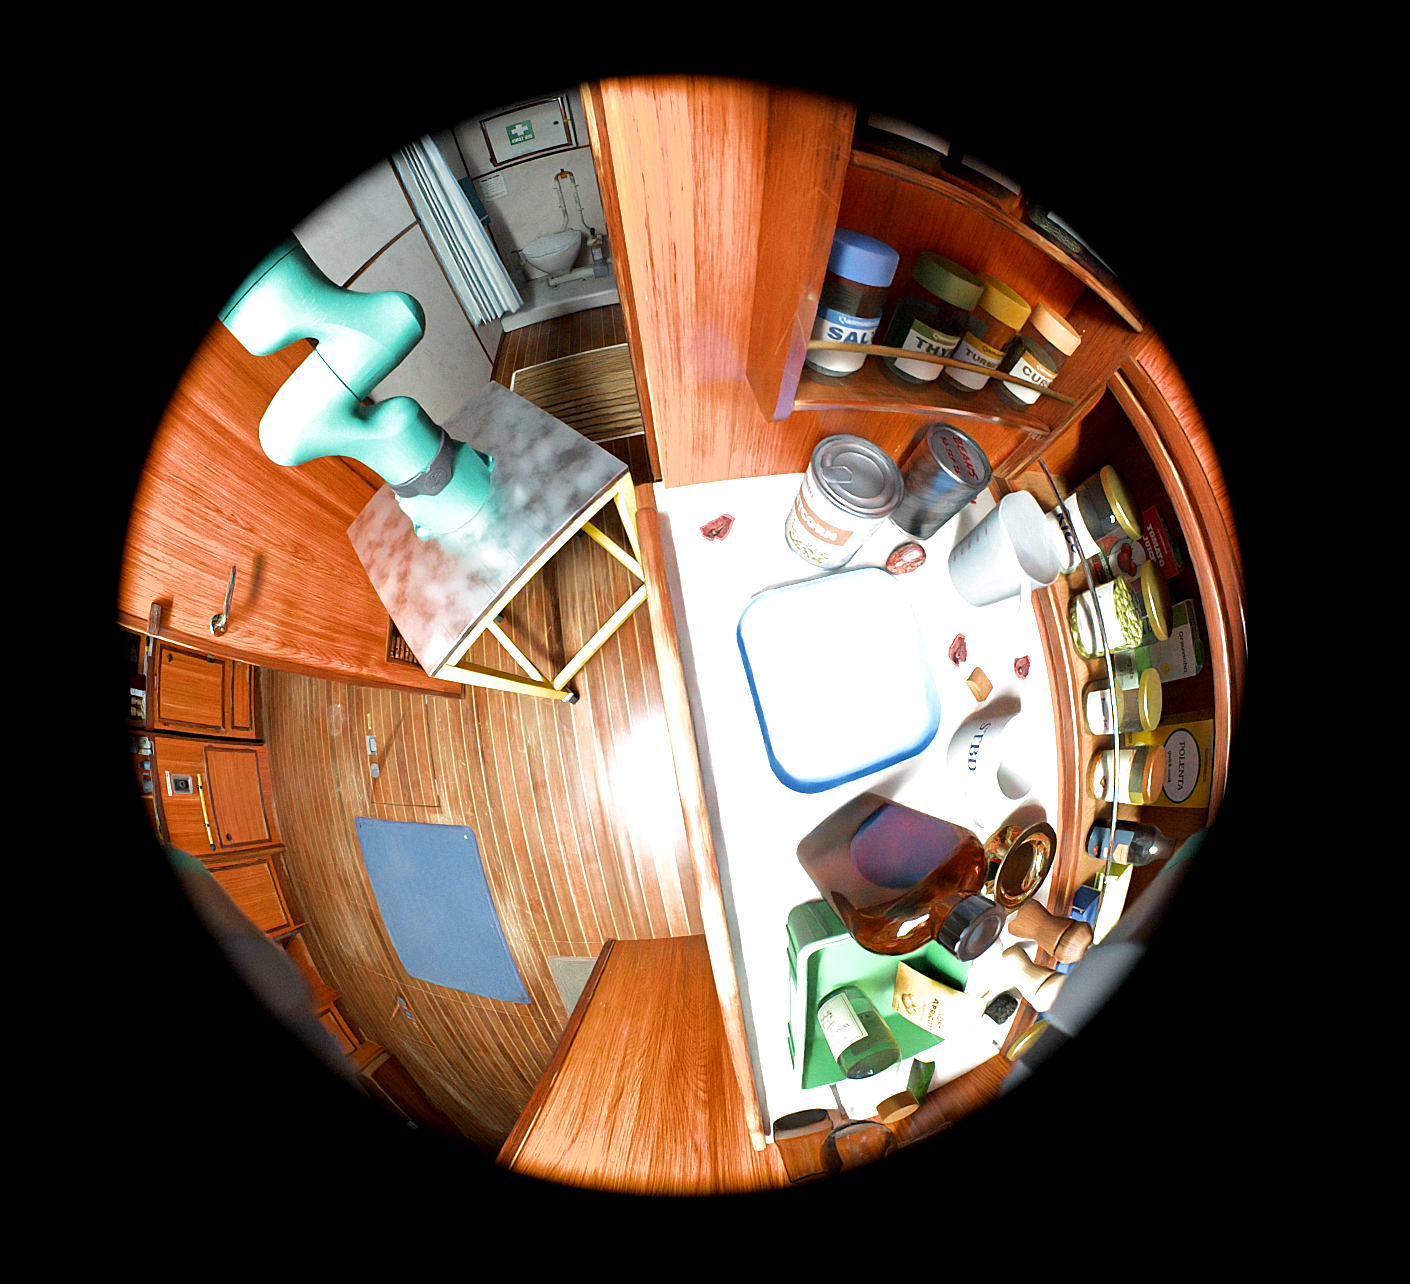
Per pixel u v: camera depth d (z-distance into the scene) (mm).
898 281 141
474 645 1291
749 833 309
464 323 1184
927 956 254
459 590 536
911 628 326
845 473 259
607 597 1304
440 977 987
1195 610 159
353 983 919
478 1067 832
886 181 68
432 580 543
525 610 1308
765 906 292
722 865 303
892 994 249
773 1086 223
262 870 858
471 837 1142
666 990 739
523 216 1160
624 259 191
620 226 159
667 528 369
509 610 1311
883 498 254
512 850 1135
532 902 1090
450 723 1235
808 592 345
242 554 364
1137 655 252
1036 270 83
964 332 166
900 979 246
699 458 334
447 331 1054
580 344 1610
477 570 541
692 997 696
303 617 551
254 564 400
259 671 1300
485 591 533
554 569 1335
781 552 360
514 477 574
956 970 200
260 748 1175
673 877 1104
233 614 350
